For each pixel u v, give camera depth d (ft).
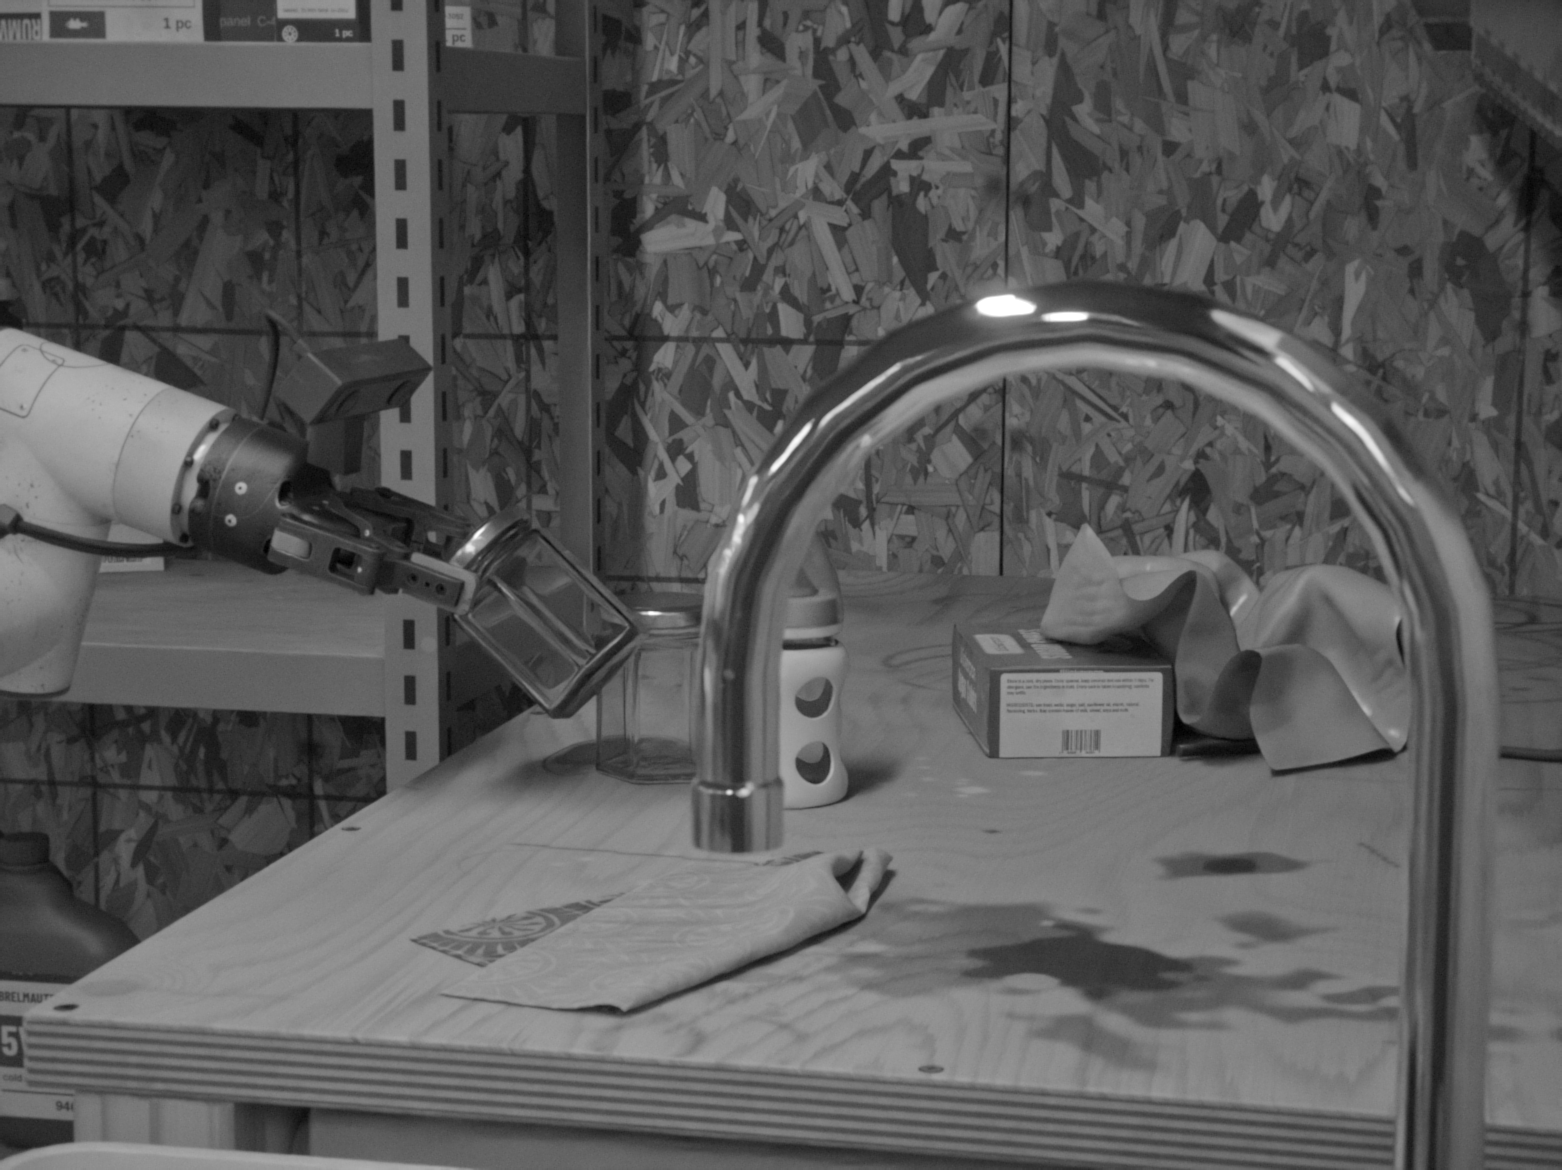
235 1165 3.815
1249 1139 3.649
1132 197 7.757
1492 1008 4.042
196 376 8.403
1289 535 7.807
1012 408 7.913
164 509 5.158
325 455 5.155
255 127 8.249
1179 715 5.530
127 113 8.323
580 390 7.705
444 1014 3.979
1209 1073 3.749
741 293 8.025
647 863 4.804
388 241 6.385
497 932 4.366
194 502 5.147
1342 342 7.700
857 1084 3.748
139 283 8.396
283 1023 3.939
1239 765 5.583
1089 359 2.501
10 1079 7.261
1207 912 4.524
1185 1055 3.821
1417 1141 2.535
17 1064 7.251
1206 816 5.162
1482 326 7.618
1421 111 7.568
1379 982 4.159
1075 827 5.072
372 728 8.458
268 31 7.428
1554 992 4.121
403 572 5.019
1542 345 7.594
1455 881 2.489
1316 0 7.581
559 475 7.756
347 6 6.621
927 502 8.005
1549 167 7.523
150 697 6.683
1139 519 7.886
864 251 7.934
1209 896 4.619
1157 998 4.071
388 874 4.727
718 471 8.118
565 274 7.665
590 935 4.338
